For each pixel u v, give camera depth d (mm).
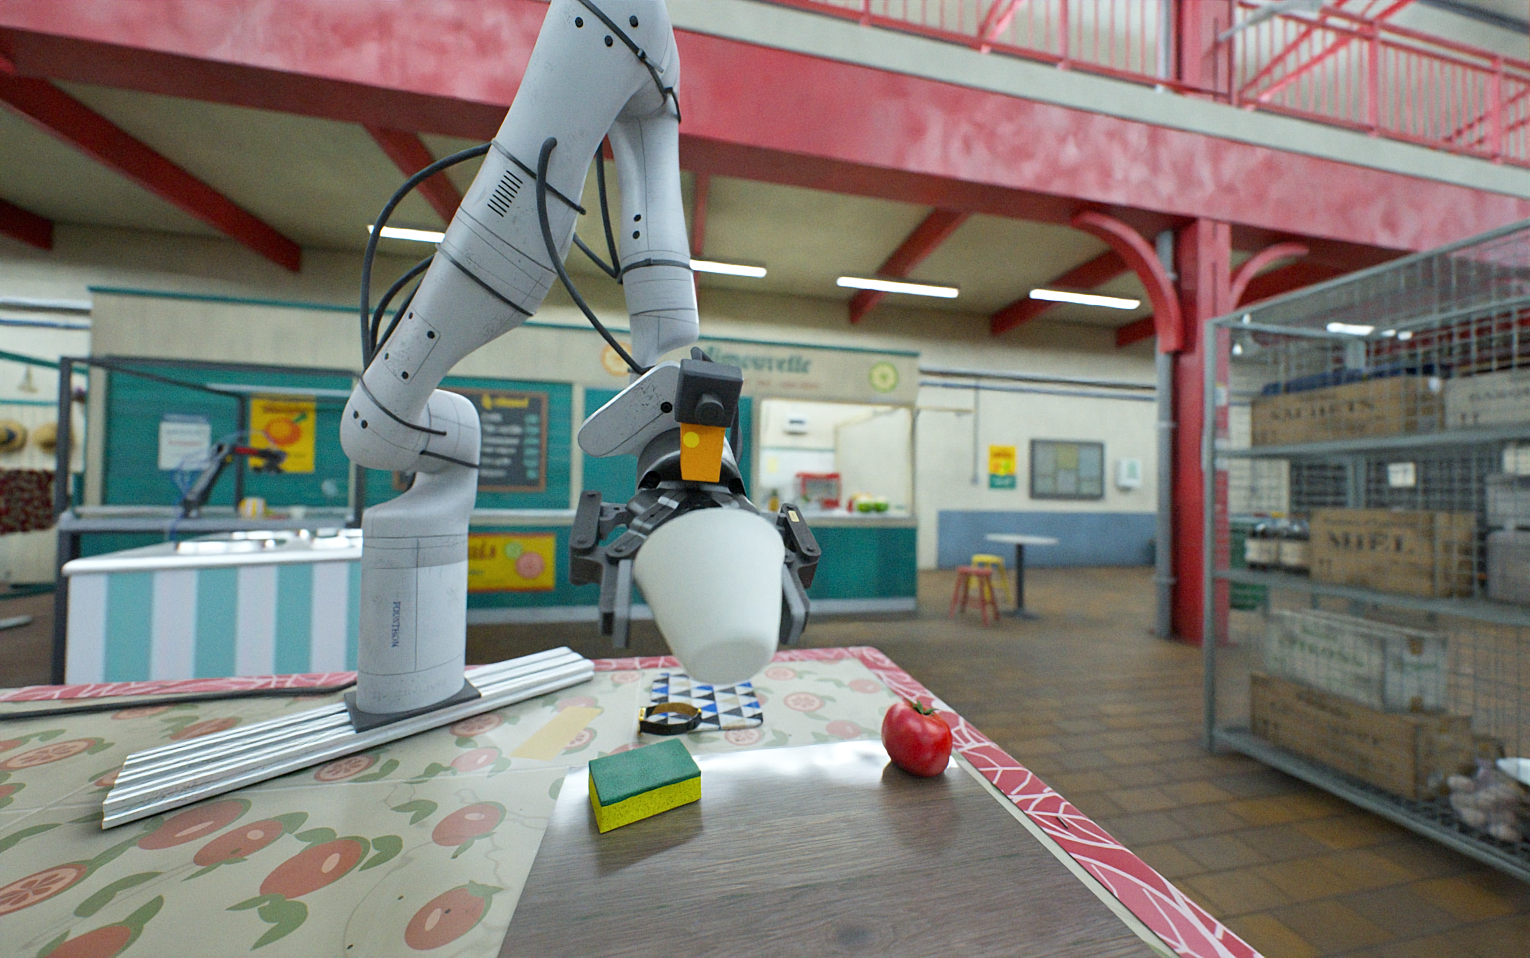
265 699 525
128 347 3273
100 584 1166
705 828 334
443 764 408
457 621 488
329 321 3505
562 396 3843
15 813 339
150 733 450
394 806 353
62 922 256
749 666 182
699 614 172
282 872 292
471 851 311
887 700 551
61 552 2313
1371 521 1618
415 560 452
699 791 365
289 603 1350
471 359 3684
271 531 1748
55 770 390
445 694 475
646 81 381
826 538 4230
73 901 269
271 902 271
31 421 4891
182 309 3334
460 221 394
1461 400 1450
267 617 1325
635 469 3926
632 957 241
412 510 454
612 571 216
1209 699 2014
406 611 448
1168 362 3640
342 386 3548
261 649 1319
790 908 271
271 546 1480
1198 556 3465
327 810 348
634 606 3905
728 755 428
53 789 366
